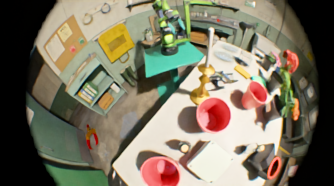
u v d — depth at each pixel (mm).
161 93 1384
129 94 1512
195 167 165
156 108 1262
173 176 178
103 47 953
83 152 712
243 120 250
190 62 604
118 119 1245
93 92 979
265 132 185
